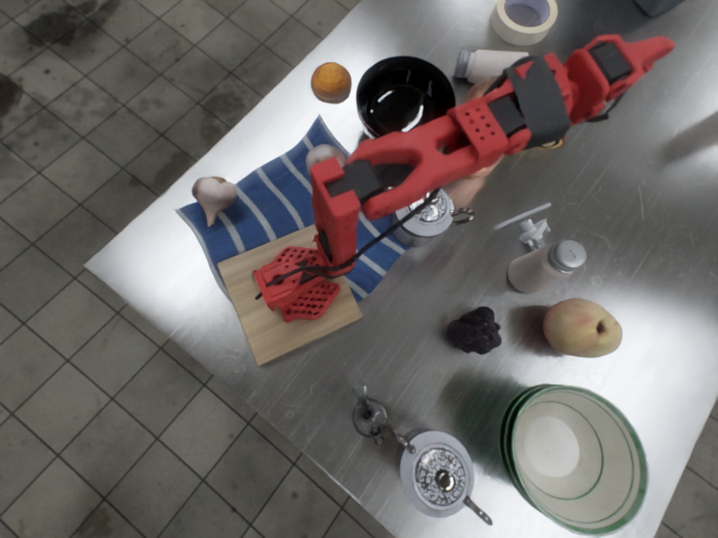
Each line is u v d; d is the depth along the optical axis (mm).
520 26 652
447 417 497
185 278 527
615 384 522
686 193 609
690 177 617
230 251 540
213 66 1602
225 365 499
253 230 551
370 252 552
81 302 1310
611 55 310
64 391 1233
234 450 1211
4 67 1537
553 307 508
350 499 1193
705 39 695
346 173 296
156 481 1179
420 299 538
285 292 443
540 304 547
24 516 1140
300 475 1202
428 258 556
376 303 533
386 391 501
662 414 515
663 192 608
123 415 1222
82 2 1643
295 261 466
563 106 309
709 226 595
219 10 1680
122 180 1440
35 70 1543
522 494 426
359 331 521
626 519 396
